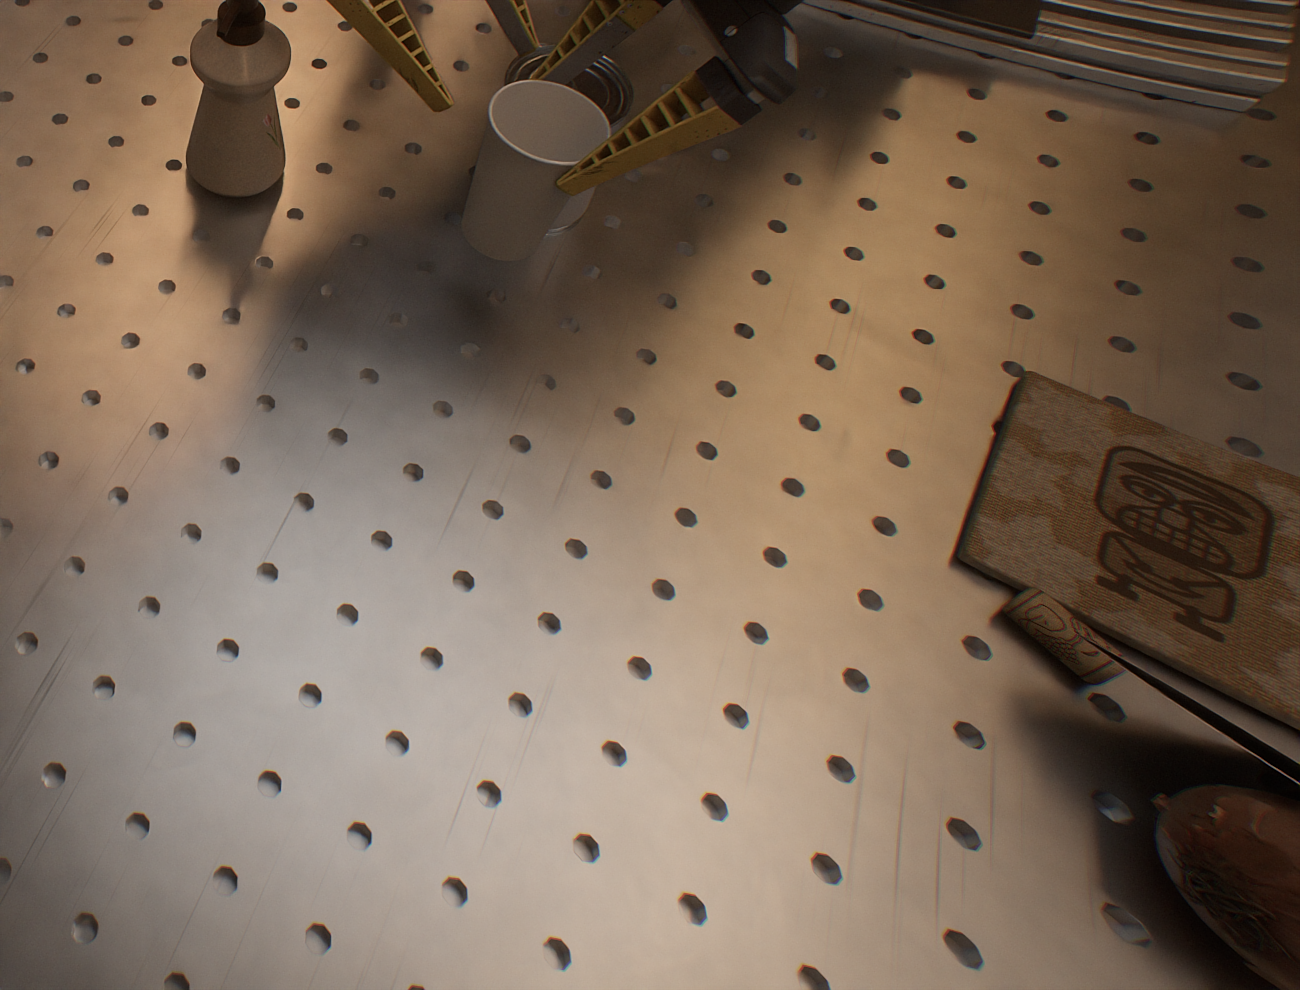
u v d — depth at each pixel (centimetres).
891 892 60.0
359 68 95.4
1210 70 89.9
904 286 81.9
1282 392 77.2
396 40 67.3
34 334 79.8
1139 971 59.2
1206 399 76.8
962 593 68.9
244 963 57.8
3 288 83.7
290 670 66.1
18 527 71.4
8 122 92.0
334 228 85.3
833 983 57.8
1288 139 89.6
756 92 59.8
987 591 69.0
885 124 91.1
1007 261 83.2
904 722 64.6
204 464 73.8
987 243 84.1
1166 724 65.3
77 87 94.3
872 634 67.4
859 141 90.1
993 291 81.6
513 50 96.5
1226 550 69.6
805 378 77.5
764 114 91.9
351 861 60.4
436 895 59.5
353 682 65.7
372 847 60.8
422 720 64.5
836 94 93.1
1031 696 65.7
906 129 90.8
